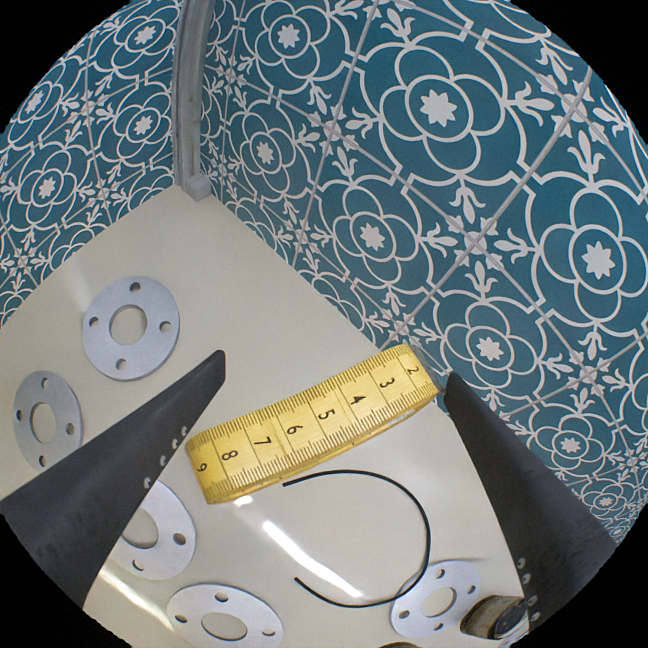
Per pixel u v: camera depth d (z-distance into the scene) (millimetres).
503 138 172
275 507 323
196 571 270
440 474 371
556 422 273
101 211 384
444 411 404
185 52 259
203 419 346
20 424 266
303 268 431
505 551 334
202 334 385
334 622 268
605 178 128
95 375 334
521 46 108
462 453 388
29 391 289
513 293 242
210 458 92
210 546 288
